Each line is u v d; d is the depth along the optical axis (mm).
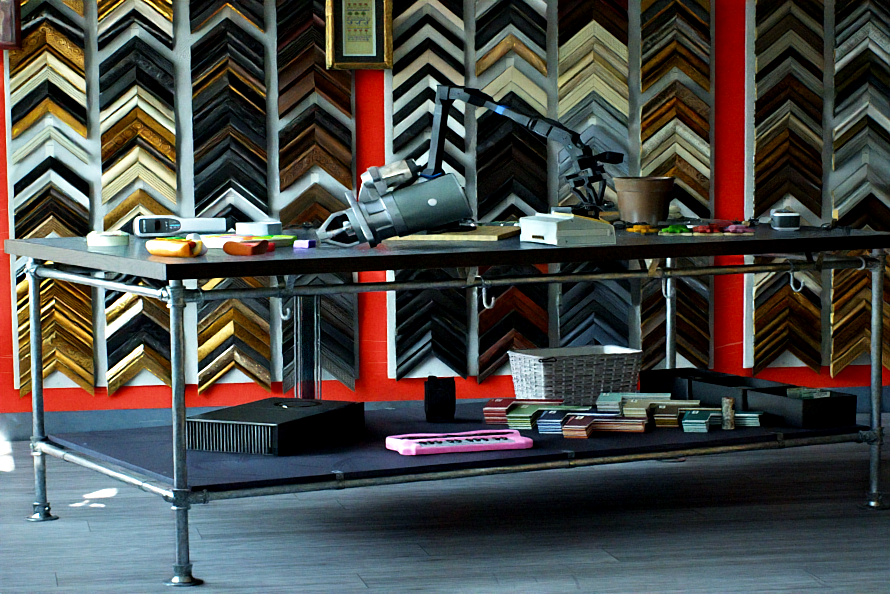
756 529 5669
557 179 7418
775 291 7572
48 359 7168
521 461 5452
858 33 7520
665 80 7446
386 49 7201
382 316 7376
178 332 5008
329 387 7371
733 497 6121
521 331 7433
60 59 7071
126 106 7110
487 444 5540
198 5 7124
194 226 5850
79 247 5495
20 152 7075
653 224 6169
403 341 7377
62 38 7050
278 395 7344
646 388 6469
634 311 7516
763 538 5554
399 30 7268
